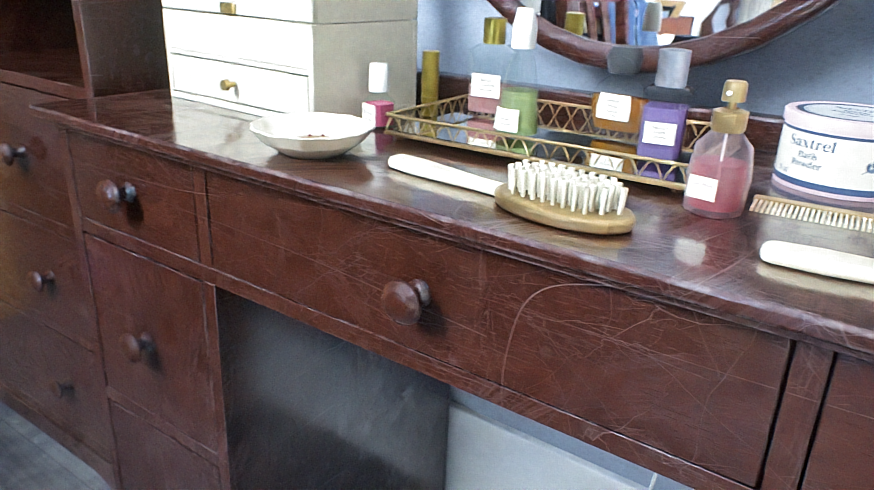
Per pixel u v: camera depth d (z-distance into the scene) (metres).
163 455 0.883
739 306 0.382
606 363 0.465
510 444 1.160
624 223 0.461
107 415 0.946
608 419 0.476
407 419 1.099
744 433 0.422
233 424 0.784
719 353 0.417
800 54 0.773
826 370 0.384
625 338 0.451
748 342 0.405
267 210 0.629
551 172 0.519
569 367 0.483
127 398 0.899
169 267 0.757
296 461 0.894
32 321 1.208
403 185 0.554
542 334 0.489
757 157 0.684
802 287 0.395
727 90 0.478
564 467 1.106
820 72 0.766
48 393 1.255
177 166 0.692
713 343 0.418
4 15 1.173
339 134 0.673
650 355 0.444
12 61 1.093
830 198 0.561
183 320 0.766
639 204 0.529
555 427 0.505
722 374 0.420
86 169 0.797
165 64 0.966
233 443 0.792
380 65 0.720
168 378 0.821
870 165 0.544
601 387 0.473
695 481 0.450
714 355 0.420
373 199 0.522
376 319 0.585
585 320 0.465
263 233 0.641
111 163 0.762
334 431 0.946
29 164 1.051
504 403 0.527
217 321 0.728
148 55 0.942
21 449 1.363
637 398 0.459
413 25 0.819
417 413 1.121
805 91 0.779
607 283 0.433
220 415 0.775
